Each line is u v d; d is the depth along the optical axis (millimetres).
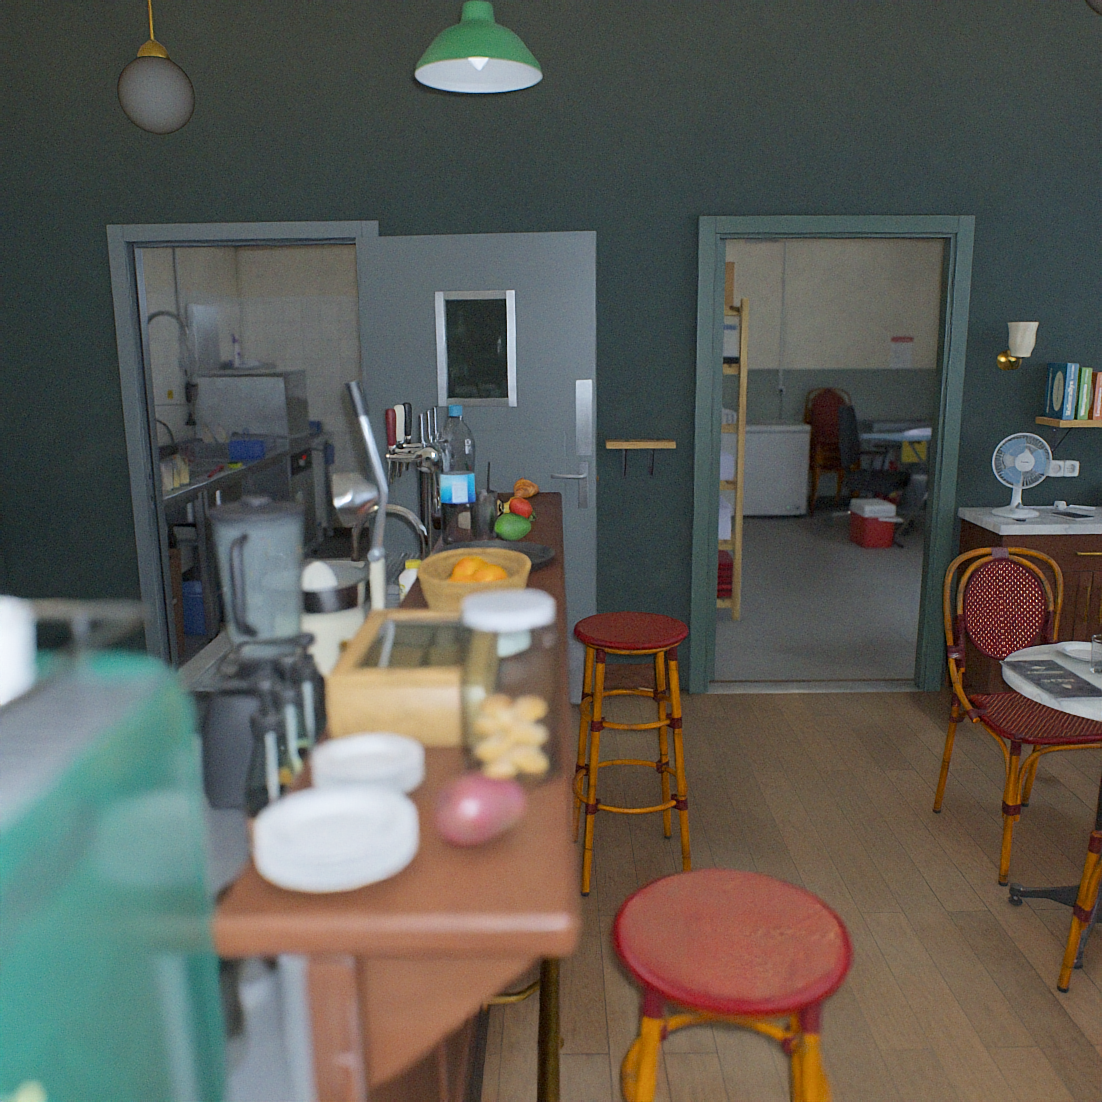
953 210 4117
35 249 4152
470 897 855
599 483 4363
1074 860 3011
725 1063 2177
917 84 4012
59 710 653
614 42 3981
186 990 733
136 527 4391
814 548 7648
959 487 4365
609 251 4155
